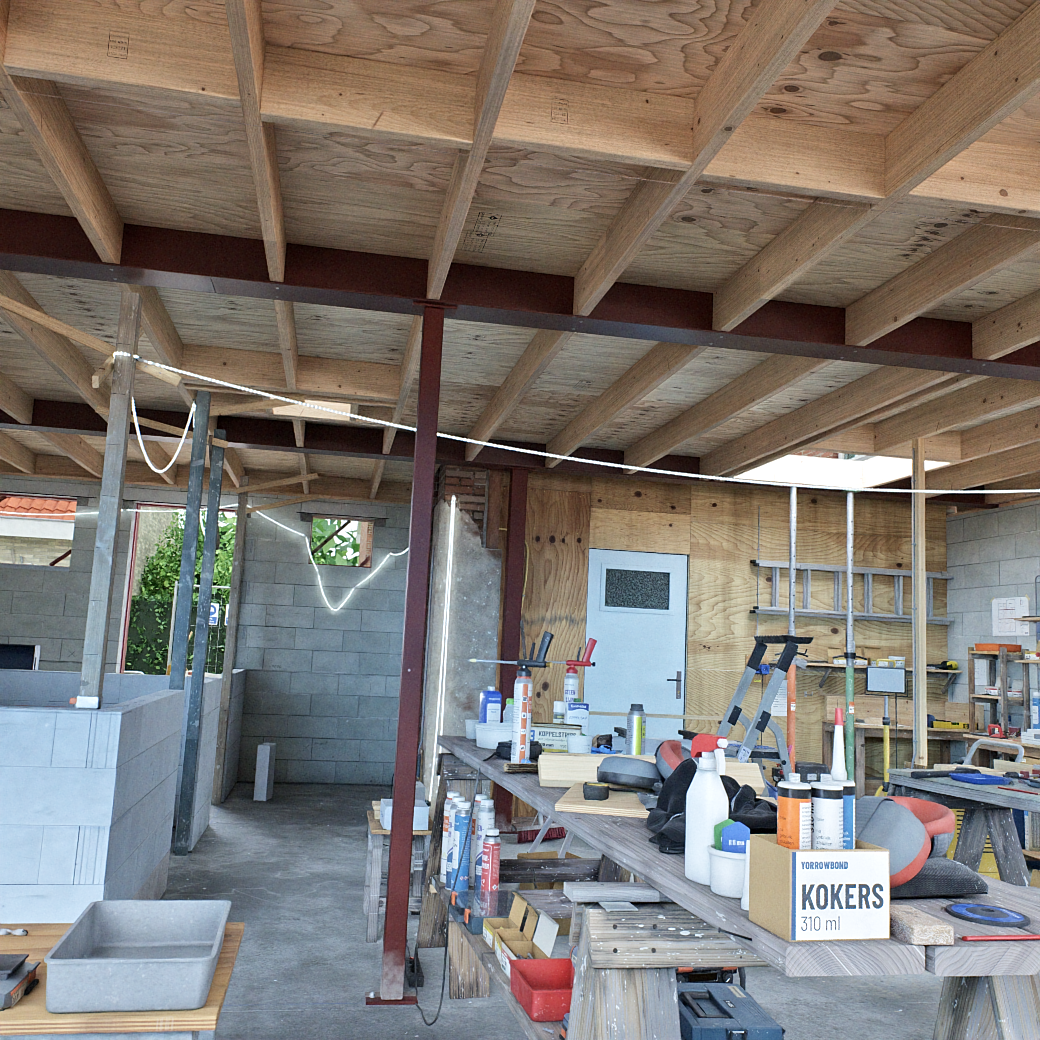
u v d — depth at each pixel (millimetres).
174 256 3855
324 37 2599
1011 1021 1907
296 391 5513
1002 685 7480
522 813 7715
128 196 3605
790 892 1452
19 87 2587
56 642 8794
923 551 5801
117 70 2508
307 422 7180
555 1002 2396
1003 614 7871
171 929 1605
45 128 2818
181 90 2533
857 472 7655
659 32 2509
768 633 8264
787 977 4158
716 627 8188
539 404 6321
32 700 6646
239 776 8933
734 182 2867
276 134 3108
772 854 1504
